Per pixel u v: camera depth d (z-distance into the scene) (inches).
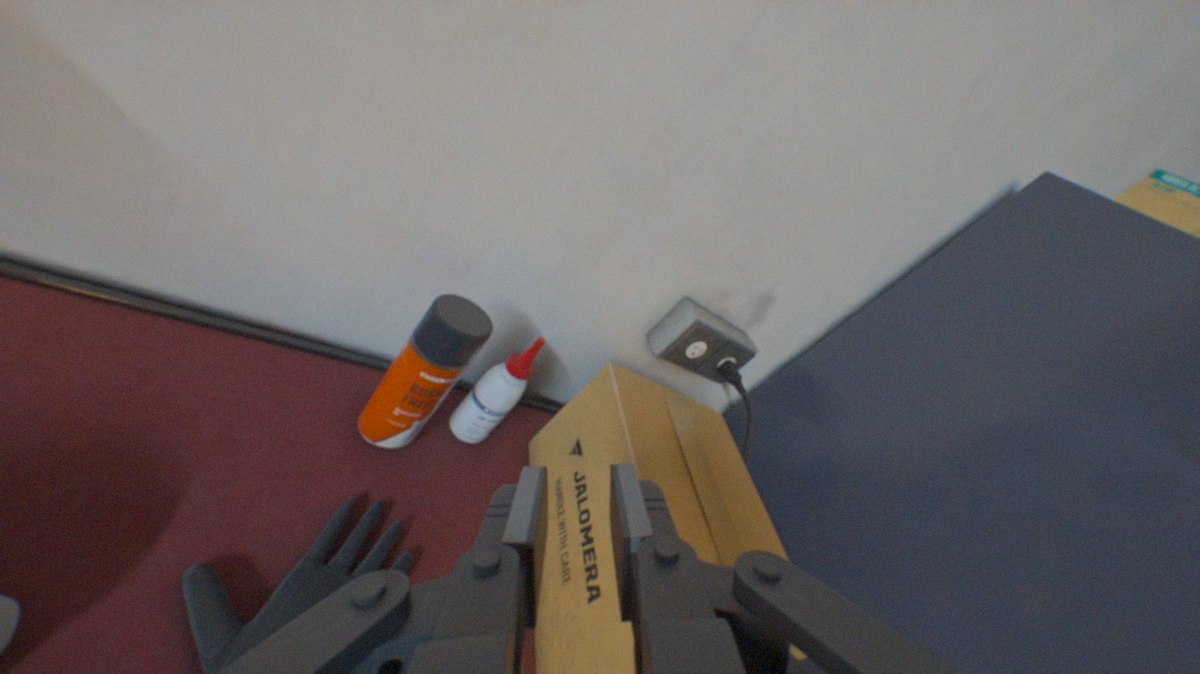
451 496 19.31
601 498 17.75
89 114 13.17
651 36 15.70
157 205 15.39
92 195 14.66
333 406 18.45
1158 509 17.93
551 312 24.26
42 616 10.22
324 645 2.38
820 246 26.28
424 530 17.51
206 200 15.69
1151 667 16.90
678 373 32.20
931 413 24.91
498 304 22.82
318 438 17.15
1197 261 19.19
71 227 15.17
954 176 25.02
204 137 14.34
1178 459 17.94
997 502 21.67
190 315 16.80
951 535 22.60
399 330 22.31
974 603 21.17
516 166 17.81
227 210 16.11
